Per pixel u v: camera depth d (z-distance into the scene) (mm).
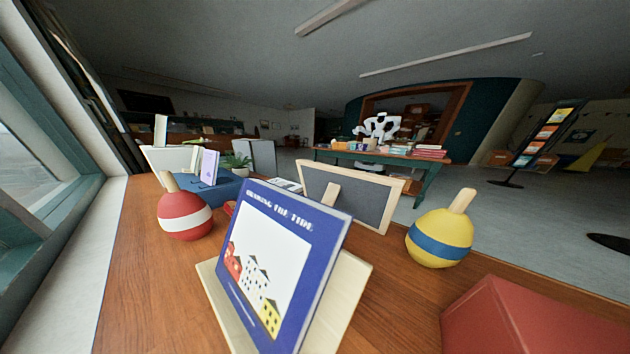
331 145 1998
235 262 262
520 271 348
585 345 124
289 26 1824
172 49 2414
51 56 732
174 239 418
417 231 339
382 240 439
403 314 256
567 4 1426
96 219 500
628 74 2803
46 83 702
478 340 165
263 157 1841
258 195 248
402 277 324
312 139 7868
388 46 2164
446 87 3419
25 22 628
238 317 231
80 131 812
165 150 749
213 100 5401
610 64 2472
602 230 1198
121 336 218
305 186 637
